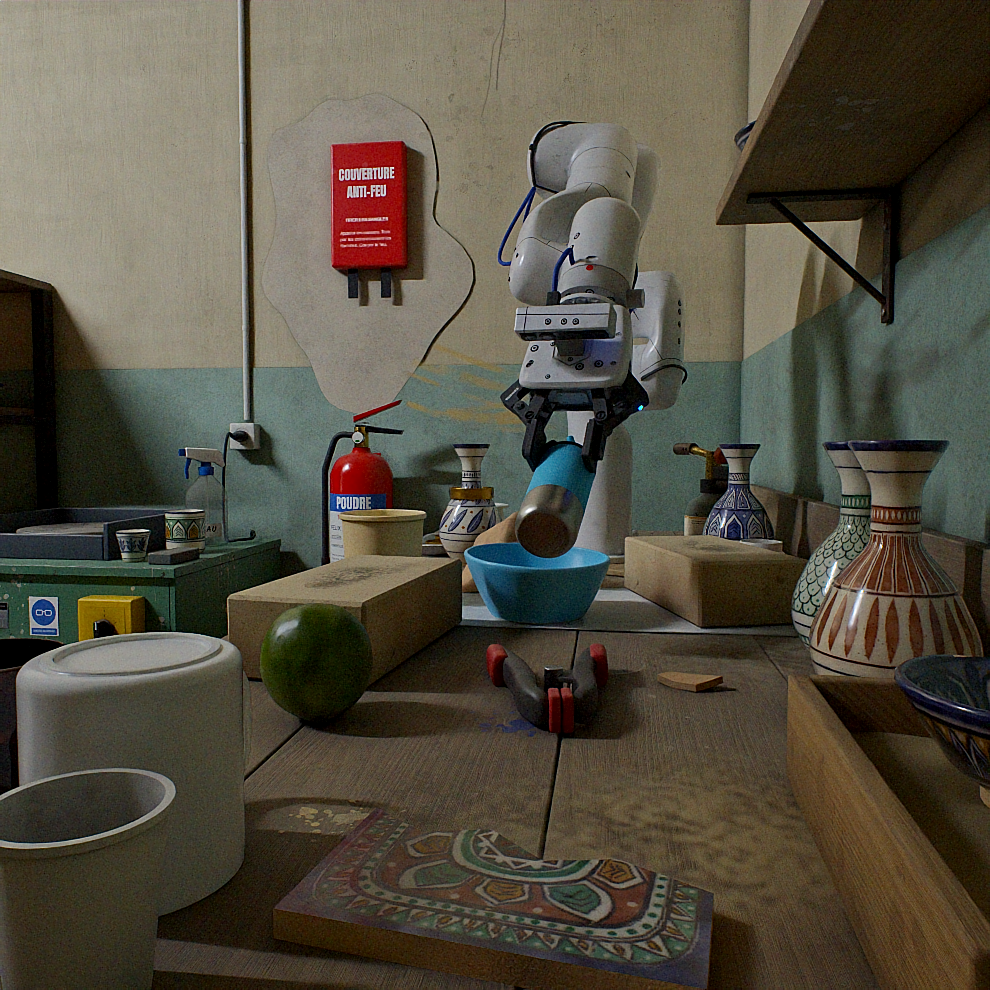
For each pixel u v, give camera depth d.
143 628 1.554
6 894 0.234
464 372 1.983
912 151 0.766
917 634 0.476
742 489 1.154
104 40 2.068
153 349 2.094
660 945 0.275
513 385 0.817
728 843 0.369
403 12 1.960
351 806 0.406
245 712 0.413
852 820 0.297
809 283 1.269
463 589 0.993
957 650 0.476
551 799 0.426
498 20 1.930
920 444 0.486
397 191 1.943
